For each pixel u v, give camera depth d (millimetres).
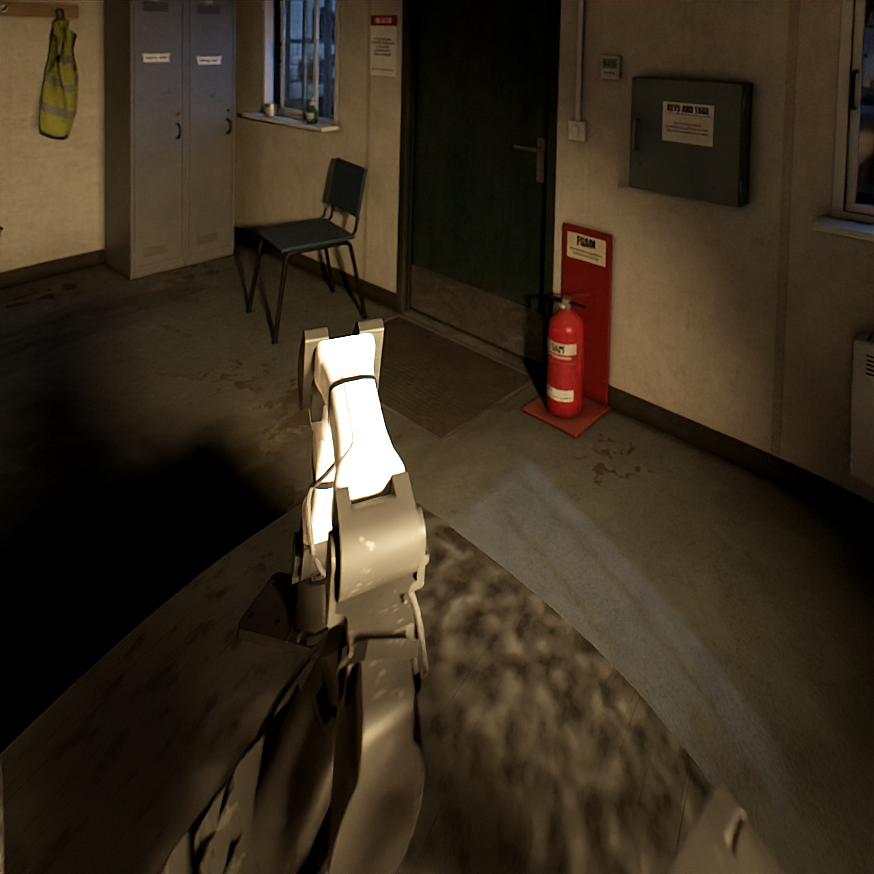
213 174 4353
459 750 776
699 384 2477
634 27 2618
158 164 4078
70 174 4101
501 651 856
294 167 4289
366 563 537
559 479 2284
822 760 1602
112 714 850
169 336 3273
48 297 3740
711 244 2432
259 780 554
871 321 2092
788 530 2099
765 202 2300
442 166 3443
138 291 3824
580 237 2793
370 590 560
